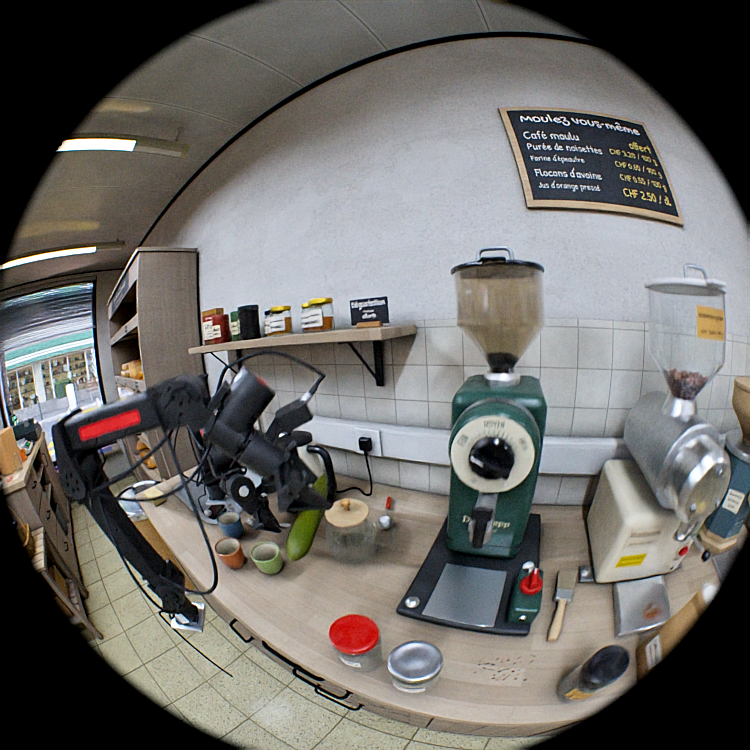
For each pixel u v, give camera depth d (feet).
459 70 1.470
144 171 2.651
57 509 2.737
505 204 1.822
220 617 2.730
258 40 0.965
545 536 1.750
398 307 2.460
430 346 2.398
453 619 1.141
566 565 1.374
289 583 1.545
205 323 3.321
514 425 1.155
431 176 2.025
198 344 4.077
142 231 4.968
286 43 1.172
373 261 2.469
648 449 1.060
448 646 0.995
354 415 2.920
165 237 4.630
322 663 0.900
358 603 1.397
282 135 2.609
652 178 1.004
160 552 3.071
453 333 2.282
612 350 1.674
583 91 0.973
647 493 1.059
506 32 0.902
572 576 1.211
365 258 2.499
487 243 1.983
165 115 1.600
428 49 1.454
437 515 2.314
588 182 1.379
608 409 1.764
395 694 0.692
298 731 1.038
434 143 1.910
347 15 0.844
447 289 2.227
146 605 2.504
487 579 1.411
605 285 1.599
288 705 1.514
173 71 0.828
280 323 2.404
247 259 3.255
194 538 1.856
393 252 2.364
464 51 1.310
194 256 3.758
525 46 0.945
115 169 2.031
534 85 1.216
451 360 2.339
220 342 3.056
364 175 2.294
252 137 2.857
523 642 0.883
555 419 2.010
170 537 1.777
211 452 1.750
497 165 1.740
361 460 3.011
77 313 5.278
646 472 1.051
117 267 6.455
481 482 1.279
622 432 1.717
